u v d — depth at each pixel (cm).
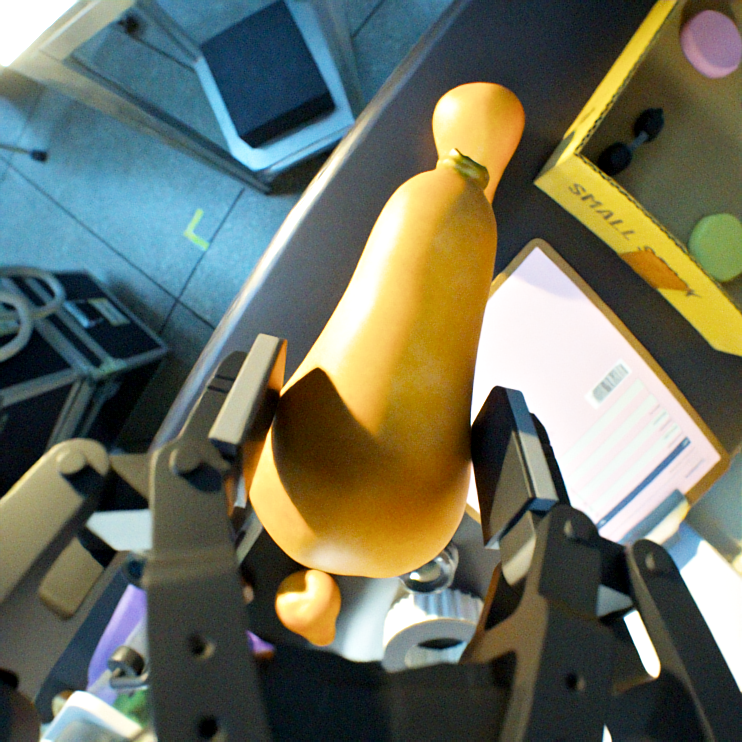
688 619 5.5
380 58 102.1
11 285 85.7
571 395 33.2
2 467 76.7
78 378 85.6
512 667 5.5
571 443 34.2
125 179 118.5
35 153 114.5
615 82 21.5
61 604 5.5
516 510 7.7
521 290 31.6
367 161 31.0
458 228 8.5
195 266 123.1
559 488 8.1
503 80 28.0
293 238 33.1
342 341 9.5
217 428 7.0
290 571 41.4
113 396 102.8
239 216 117.8
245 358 9.3
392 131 30.1
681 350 31.3
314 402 9.6
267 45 82.5
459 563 38.8
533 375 33.2
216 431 7.0
